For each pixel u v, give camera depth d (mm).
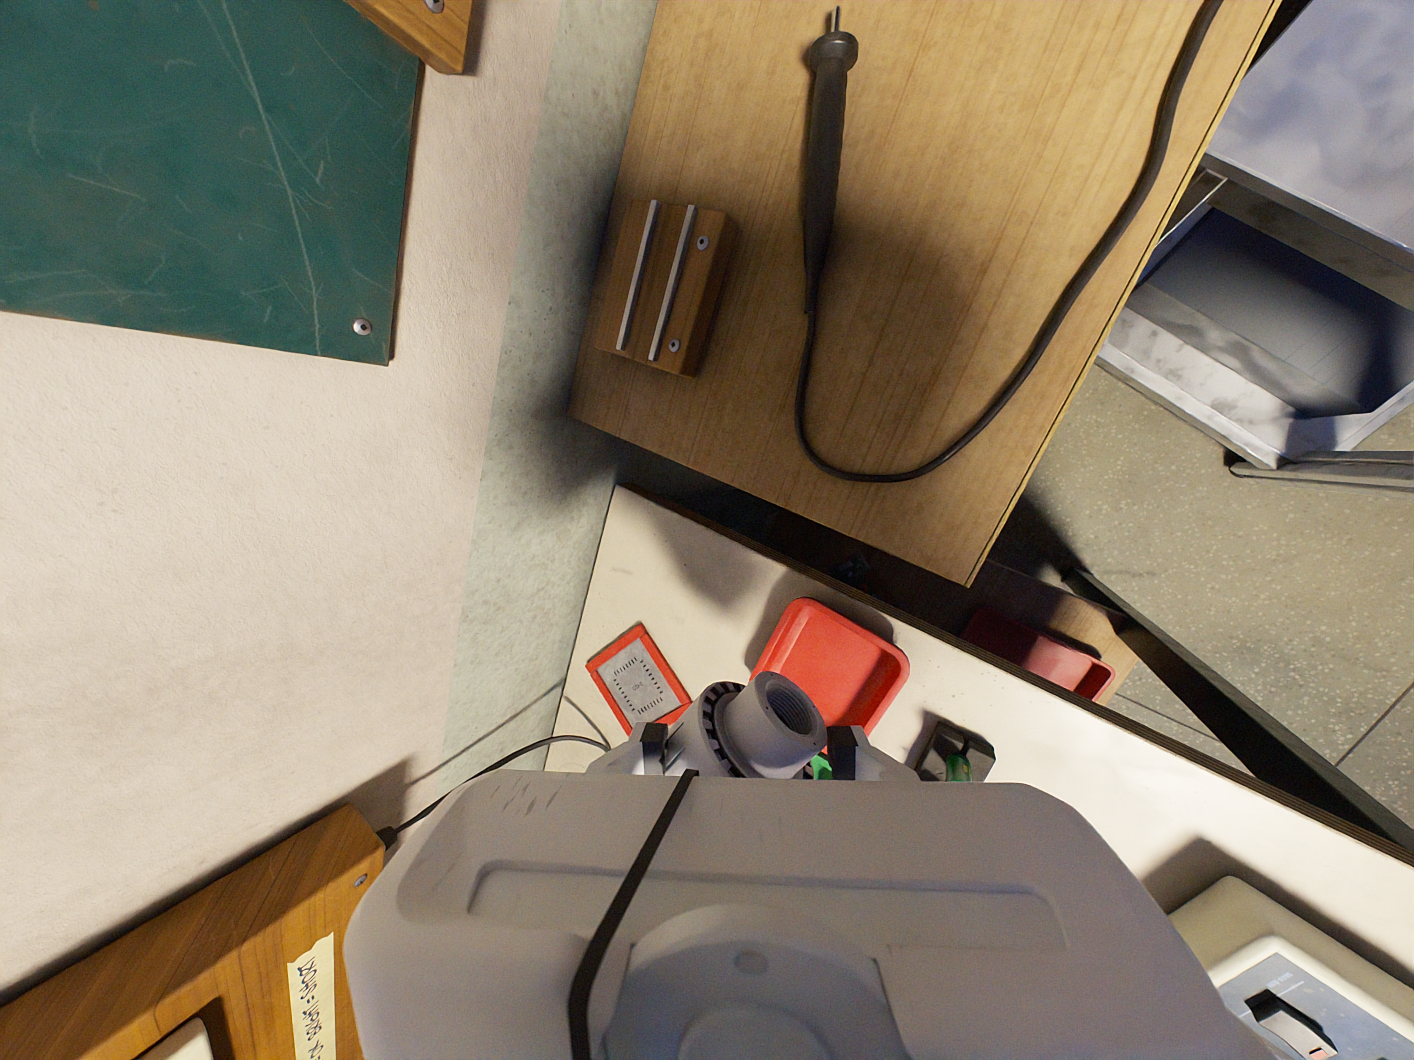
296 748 229
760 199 216
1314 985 172
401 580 244
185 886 206
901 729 280
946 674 262
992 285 178
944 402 192
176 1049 176
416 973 82
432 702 302
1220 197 315
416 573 251
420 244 186
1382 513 658
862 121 191
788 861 114
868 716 271
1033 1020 77
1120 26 149
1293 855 199
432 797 343
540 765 478
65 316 114
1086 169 159
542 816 131
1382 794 695
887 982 85
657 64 231
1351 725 704
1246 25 135
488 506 276
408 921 92
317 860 236
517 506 296
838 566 773
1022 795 132
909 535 206
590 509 367
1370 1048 166
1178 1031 74
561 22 194
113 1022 163
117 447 135
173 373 140
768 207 215
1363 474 484
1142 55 147
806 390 219
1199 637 784
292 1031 245
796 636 302
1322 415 564
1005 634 672
